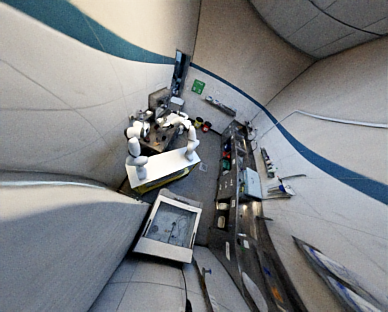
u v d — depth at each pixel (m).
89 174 0.829
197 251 1.191
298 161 1.181
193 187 2.202
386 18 1.214
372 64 1.239
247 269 0.943
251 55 1.751
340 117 1.123
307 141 1.200
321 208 0.931
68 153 0.631
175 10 1.074
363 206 0.846
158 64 1.071
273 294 0.948
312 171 1.047
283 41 1.629
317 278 0.899
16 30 0.444
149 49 0.872
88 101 0.600
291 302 0.974
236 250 0.989
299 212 1.009
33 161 0.559
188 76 2.405
